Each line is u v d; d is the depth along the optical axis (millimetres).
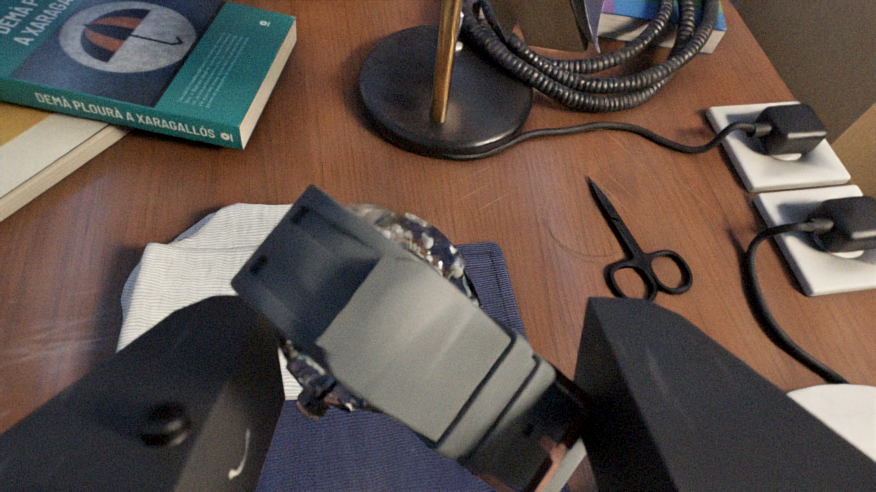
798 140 419
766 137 431
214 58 403
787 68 1513
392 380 67
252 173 393
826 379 353
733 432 73
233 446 83
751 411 76
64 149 368
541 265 376
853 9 1312
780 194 417
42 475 66
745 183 427
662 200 415
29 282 337
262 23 437
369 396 66
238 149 382
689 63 498
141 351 86
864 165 1460
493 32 475
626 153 436
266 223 352
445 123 409
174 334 90
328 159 406
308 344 68
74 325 326
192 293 326
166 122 370
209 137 376
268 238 78
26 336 320
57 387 308
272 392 103
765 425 74
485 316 72
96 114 372
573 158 428
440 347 69
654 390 79
